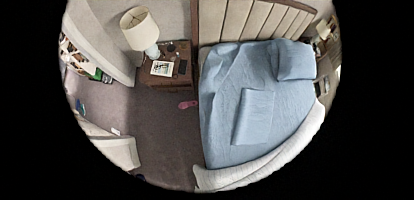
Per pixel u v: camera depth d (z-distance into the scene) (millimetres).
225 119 810
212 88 913
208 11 824
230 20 921
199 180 451
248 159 568
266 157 482
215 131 749
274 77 991
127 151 748
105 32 929
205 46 1206
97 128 829
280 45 962
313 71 754
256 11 836
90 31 671
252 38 1165
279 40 981
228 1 766
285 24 972
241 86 961
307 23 937
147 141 1069
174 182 663
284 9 794
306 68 755
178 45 1168
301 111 740
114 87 1454
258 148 622
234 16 881
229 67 1048
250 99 886
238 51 1099
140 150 959
